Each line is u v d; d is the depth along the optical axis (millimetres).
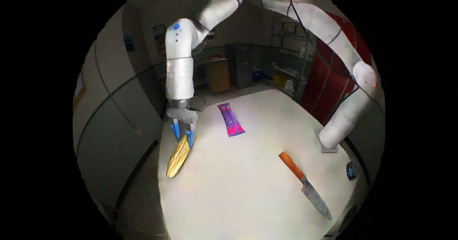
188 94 208
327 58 587
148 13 522
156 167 918
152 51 1211
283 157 226
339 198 87
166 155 281
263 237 99
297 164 222
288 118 358
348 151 671
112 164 461
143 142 938
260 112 398
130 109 702
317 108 1049
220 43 1720
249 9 1187
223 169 245
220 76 1719
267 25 1457
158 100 1565
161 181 212
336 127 172
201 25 144
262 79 2497
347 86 471
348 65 86
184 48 148
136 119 804
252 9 1192
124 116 630
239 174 231
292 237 74
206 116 408
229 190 202
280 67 1716
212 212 160
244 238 104
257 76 2313
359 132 500
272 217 135
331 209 79
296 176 191
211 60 1583
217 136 329
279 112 389
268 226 119
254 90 2022
